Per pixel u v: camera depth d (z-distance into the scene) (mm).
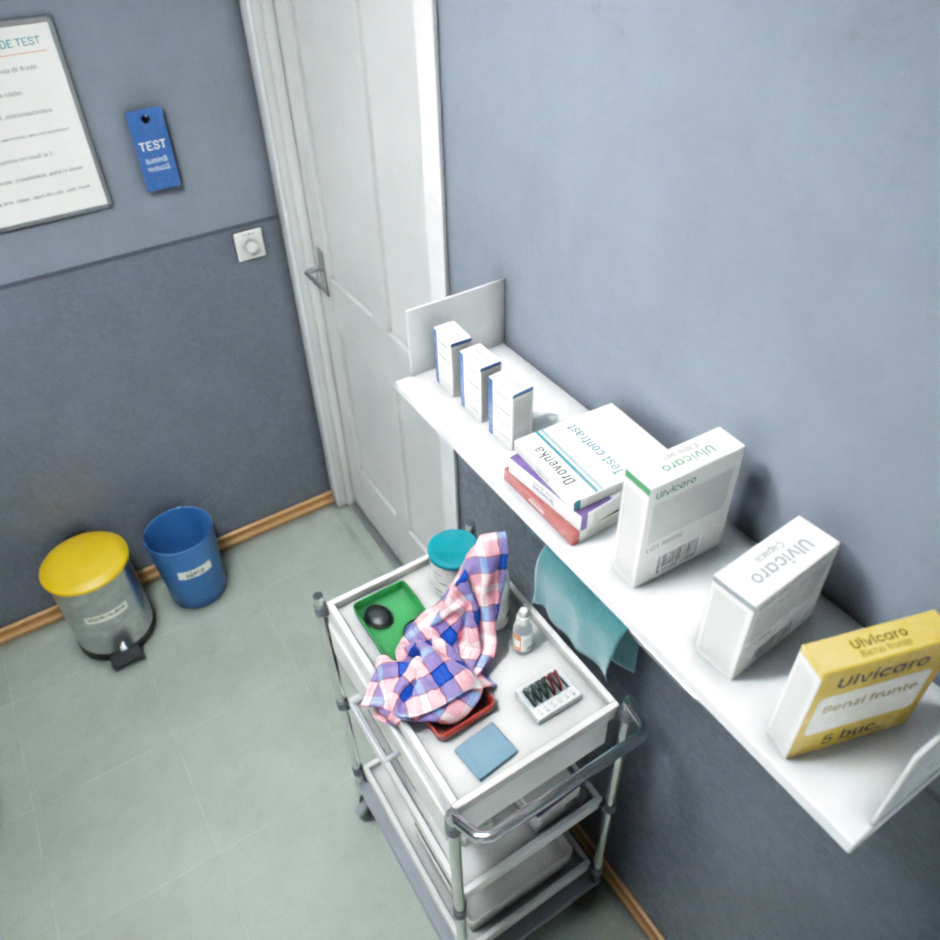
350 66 1704
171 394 2437
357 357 2428
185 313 2318
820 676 716
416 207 1707
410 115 1581
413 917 1914
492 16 1122
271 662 2495
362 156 1821
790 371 890
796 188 797
